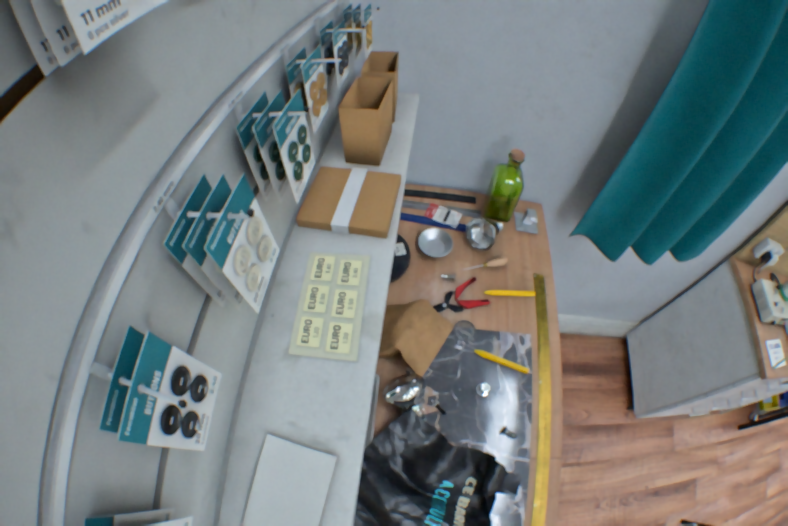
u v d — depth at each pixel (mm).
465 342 645
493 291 689
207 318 242
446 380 608
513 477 515
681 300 1106
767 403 1199
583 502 1183
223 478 265
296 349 334
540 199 851
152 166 153
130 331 137
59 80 70
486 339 648
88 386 117
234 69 208
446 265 732
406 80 602
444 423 568
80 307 113
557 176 765
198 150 193
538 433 556
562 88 548
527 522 473
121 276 141
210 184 220
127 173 134
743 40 221
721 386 786
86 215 111
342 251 395
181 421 160
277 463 273
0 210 59
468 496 499
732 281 802
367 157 457
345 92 543
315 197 417
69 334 105
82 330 117
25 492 59
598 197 678
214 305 251
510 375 612
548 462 527
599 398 1434
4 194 60
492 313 678
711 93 343
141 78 121
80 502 93
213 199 184
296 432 294
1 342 64
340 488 270
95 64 87
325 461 278
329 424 300
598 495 1192
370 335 345
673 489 1146
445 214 800
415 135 731
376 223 397
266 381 317
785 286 615
